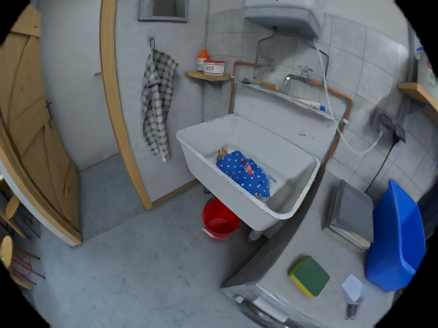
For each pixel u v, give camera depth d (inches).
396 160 9.28
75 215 35.73
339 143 18.26
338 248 9.58
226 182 18.92
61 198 29.14
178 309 22.51
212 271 33.17
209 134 31.14
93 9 24.55
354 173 16.93
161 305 22.67
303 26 11.14
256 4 11.72
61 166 36.66
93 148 59.78
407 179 7.18
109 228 38.87
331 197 15.57
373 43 6.71
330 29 11.31
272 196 25.02
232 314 21.96
